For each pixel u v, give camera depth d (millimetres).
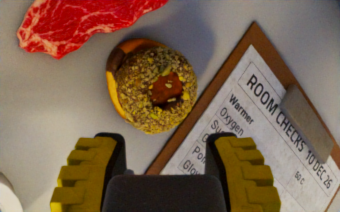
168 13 264
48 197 239
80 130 244
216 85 290
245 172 140
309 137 341
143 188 74
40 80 226
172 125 246
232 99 298
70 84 237
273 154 332
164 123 241
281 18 320
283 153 339
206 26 281
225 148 158
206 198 71
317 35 348
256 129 316
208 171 166
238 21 296
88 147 159
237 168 144
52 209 124
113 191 73
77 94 240
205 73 287
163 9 261
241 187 133
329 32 358
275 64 319
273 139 329
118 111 250
